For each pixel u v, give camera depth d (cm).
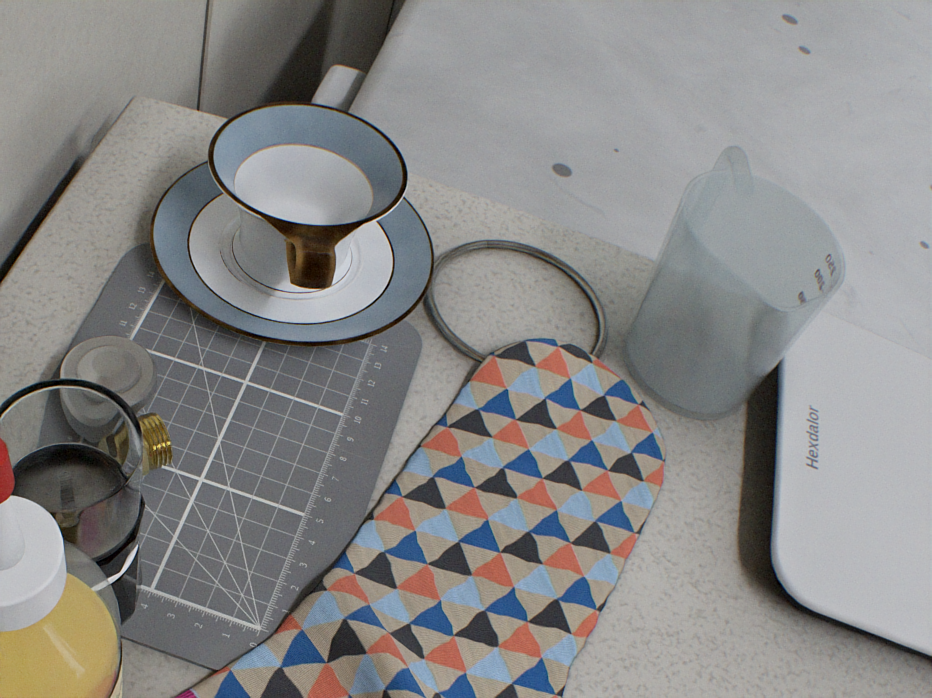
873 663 41.3
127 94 57.9
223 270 46.1
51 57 46.1
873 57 73.9
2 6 39.5
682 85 67.4
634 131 63.8
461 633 39.9
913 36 76.8
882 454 44.1
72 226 47.9
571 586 41.2
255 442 42.9
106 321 45.1
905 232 63.1
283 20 86.8
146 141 51.2
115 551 33.7
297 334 44.4
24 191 49.7
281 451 42.8
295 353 45.2
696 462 45.1
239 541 40.8
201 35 66.6
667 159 62.9
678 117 65.3
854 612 40.0
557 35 68.3
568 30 68.8
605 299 49.1
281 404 43.9
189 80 68.1
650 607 41.4
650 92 66.3
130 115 52.0
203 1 63.9
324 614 38.7
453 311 47.6
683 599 41.8
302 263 39.0
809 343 46.7
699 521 43.6
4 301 45.5
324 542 41.1
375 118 61.3
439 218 50.4
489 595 40.7
